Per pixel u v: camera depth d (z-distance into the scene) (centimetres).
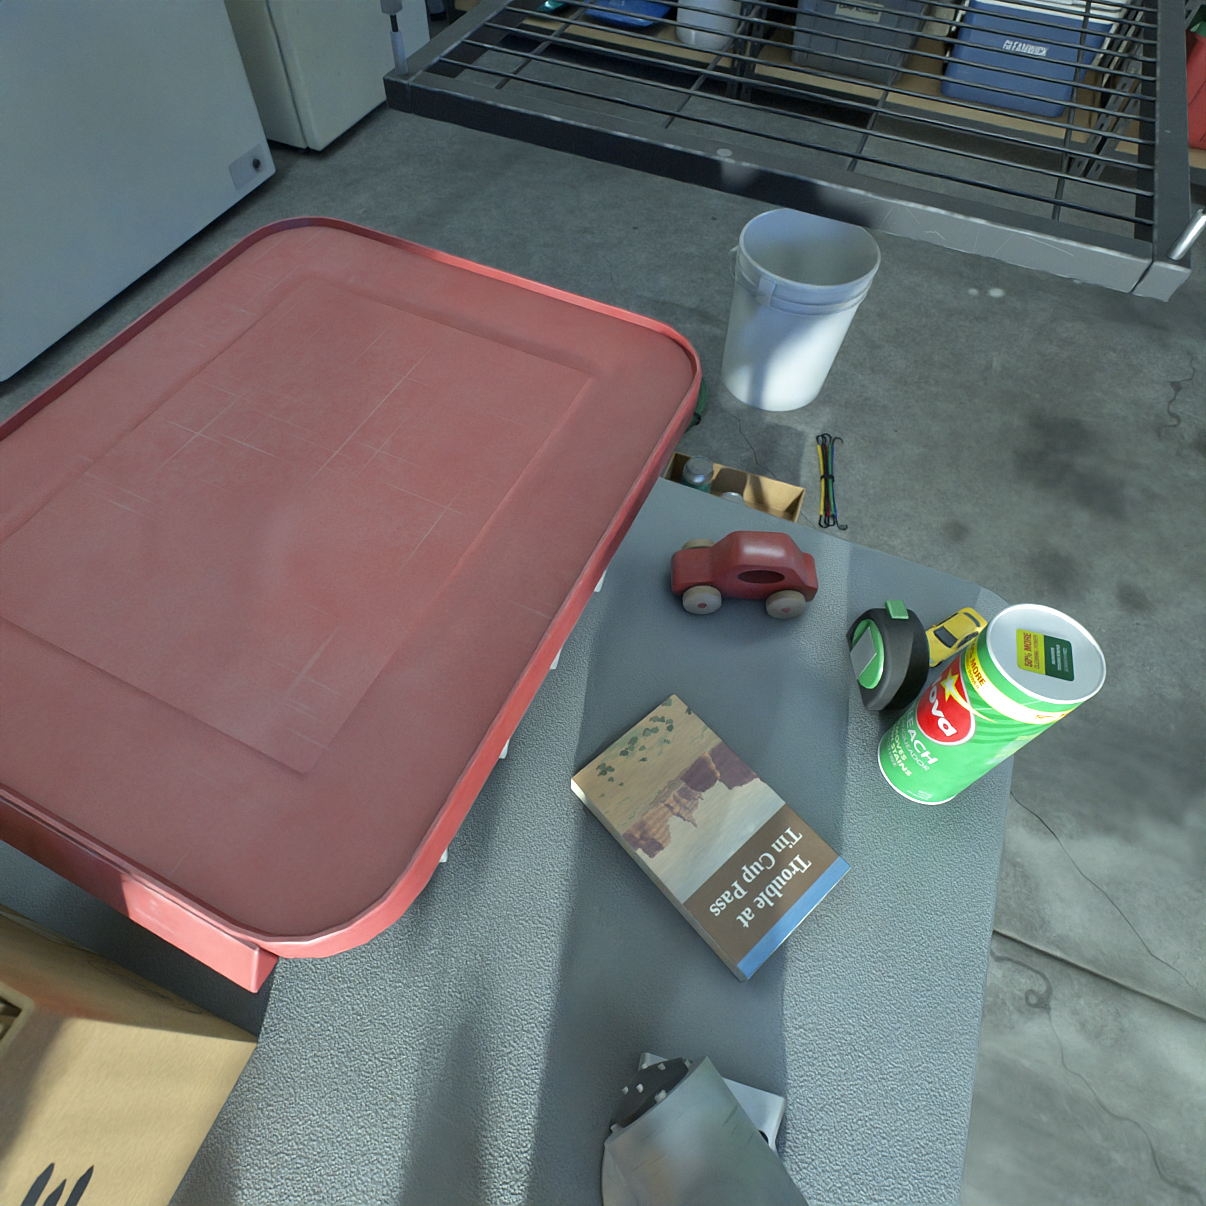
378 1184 43.1
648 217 233.0
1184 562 163.4
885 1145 44.7
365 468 44.7
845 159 255.4
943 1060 47.1
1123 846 129.0
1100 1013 114.8
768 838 52.4
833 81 263.1
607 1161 43.1
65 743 34.9
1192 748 139.3
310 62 225.2
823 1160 44.2
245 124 217.6
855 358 198.4
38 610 38.8
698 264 220.0
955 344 202.5
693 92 73.7
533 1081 46.0
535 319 52.8
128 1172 36.9
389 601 39.6
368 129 259.0
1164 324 209.4
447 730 35.7
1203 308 213.9
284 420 46.8
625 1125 35.8
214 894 31.4
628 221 231.5
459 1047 46.9
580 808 55.4
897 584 67.3
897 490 173.0
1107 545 165.5
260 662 37.4
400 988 48.6
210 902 31.2
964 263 223.4
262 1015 47.6
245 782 34.2
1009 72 78.2
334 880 31.8
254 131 221.4
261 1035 47.0
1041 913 122.7
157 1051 35.6
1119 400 191.7
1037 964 118.4
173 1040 36.7
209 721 35.6
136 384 48.2
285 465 44.7
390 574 40.6
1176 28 84.6
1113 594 158.2
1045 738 139.8
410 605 39.5
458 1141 44.3
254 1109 44.9
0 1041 26.1
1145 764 137.4
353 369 49.5
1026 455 180.2
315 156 248.3
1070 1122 107.1
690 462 159.2
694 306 209.0
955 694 46.7
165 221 204.6
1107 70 78.7
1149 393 193.4
